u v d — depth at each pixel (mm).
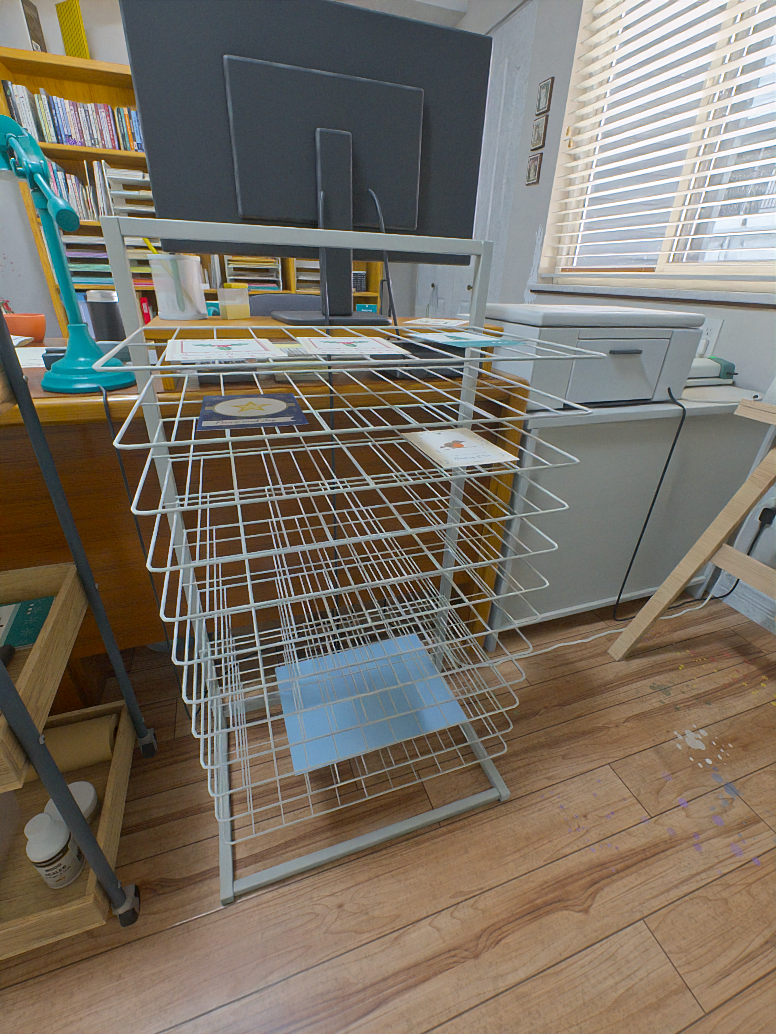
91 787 746
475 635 625
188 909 716
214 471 807
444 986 646
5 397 552
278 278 3000
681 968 670
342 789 894
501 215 2358
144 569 848
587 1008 630
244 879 733
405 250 654
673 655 1248
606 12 1692
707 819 863
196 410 705
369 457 897
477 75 715
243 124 639
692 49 1387
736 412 920
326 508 918
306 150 676
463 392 802
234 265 2799
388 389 795
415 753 967
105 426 716
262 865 773
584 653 1245
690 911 733
